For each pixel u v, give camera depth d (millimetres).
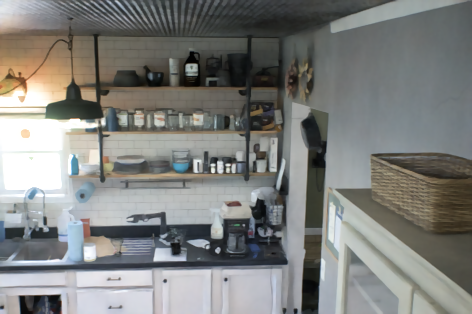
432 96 1639
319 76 2953
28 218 4188
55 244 4226
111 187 4289
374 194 1421
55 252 4240
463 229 1147
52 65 4049
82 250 3827
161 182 4306
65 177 4220
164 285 3837
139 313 3873
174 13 2417
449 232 1144
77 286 3797
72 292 3825
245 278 3876
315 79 3040
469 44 1427
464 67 1453
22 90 3883
